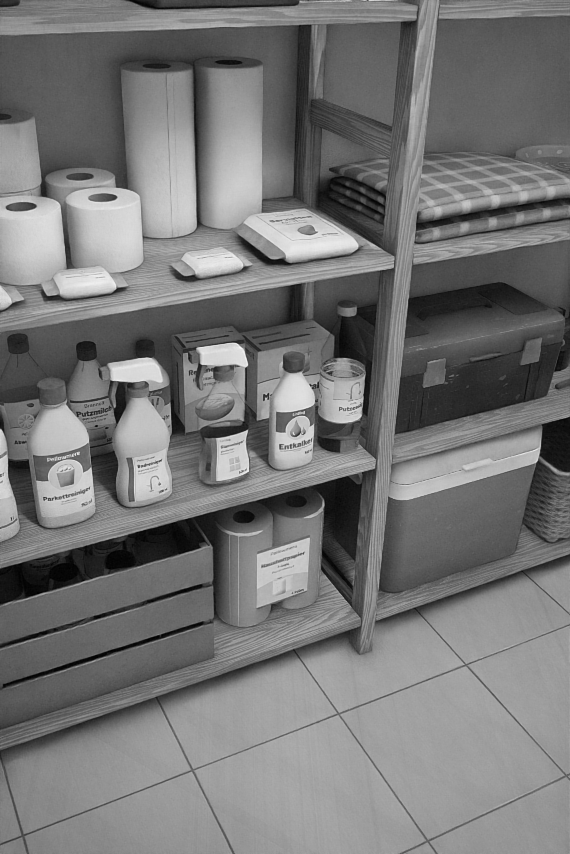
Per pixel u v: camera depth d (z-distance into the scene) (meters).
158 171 1.412
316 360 1.729
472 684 1.810
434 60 1.703
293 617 1.816
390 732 1.701
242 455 1.525
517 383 1.781
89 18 1.061
